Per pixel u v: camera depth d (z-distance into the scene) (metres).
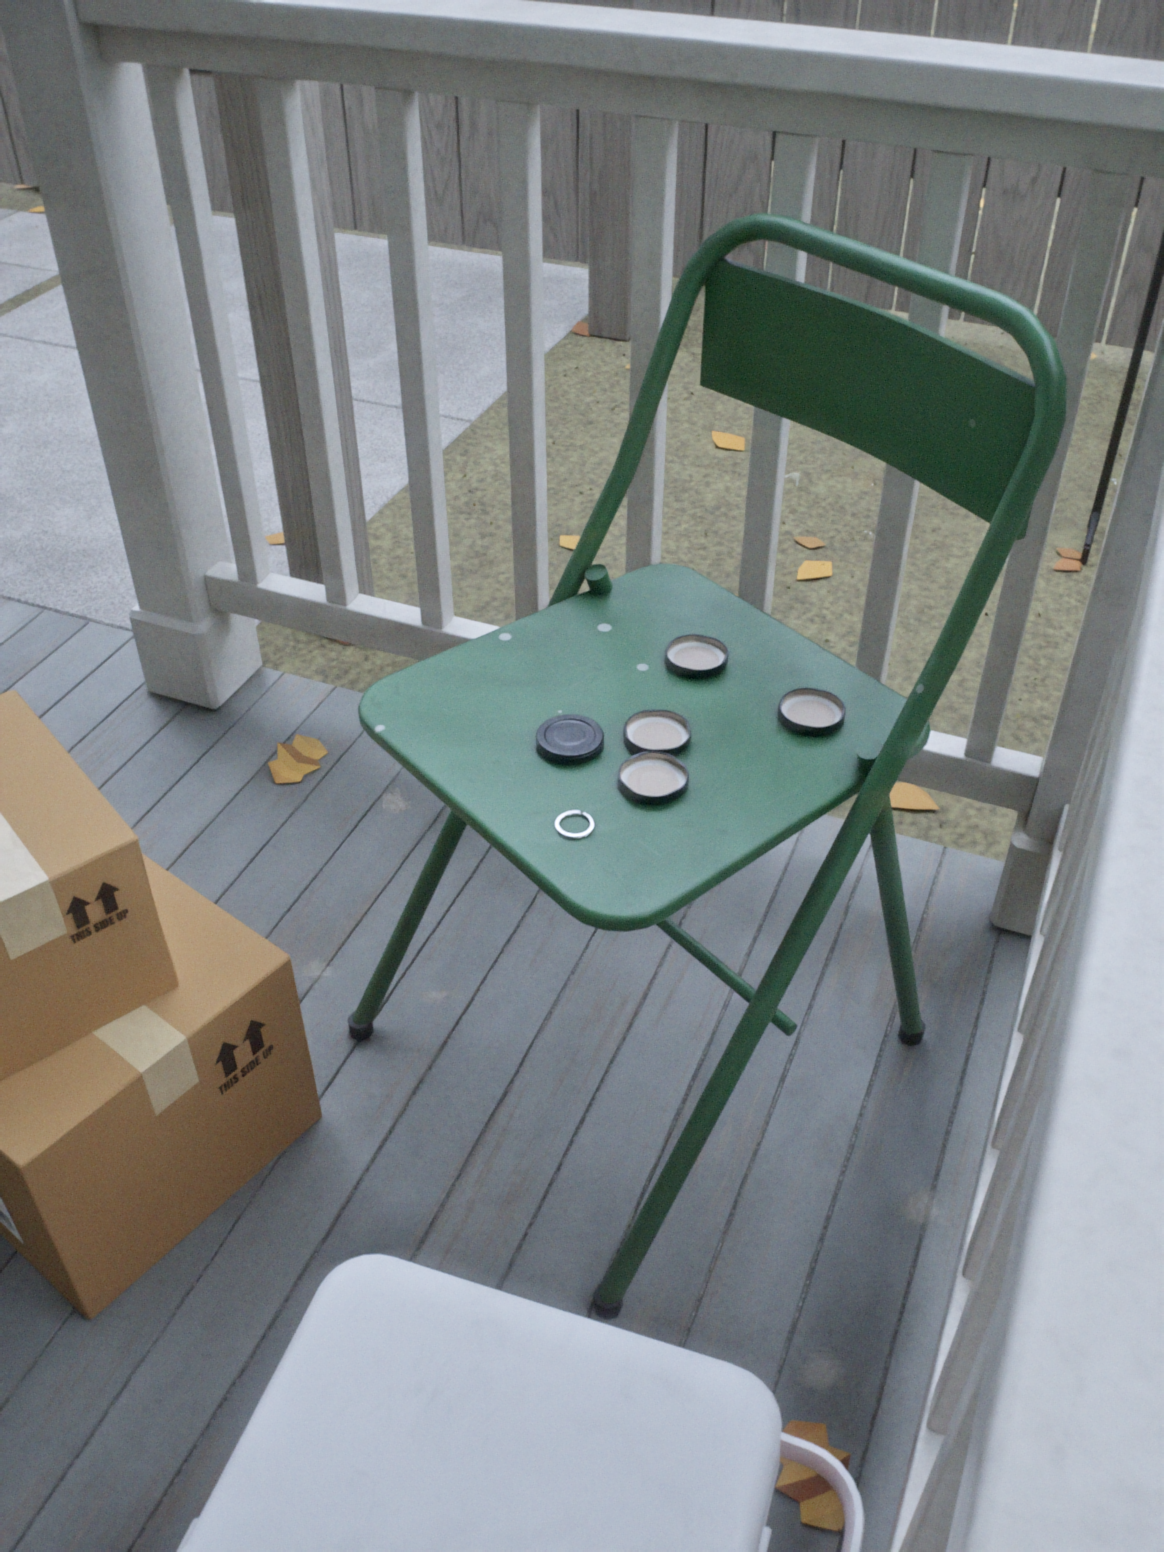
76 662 2.004
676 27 1.179
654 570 1.337
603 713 1.164
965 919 1.608
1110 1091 0.325
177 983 1.213
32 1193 1.097
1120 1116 0.319
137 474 1.706
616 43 1.177
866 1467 1.129
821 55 1.120
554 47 1.200
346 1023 1.491
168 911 1.286
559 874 1.017
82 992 1.146
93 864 1.084
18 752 1.181
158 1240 1.258
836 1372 1.192
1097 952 0.359
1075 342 1.206
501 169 1.317
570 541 2.254
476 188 3.134
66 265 1.550
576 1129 1.388
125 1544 1.081
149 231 1.547
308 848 1.701
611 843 1.042
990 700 1.463
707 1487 0.773
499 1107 1.408
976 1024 1.492
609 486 1.278
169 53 1.374
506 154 1.306
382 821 1.740
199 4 1.303
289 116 1.377
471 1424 0.801
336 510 1.664
